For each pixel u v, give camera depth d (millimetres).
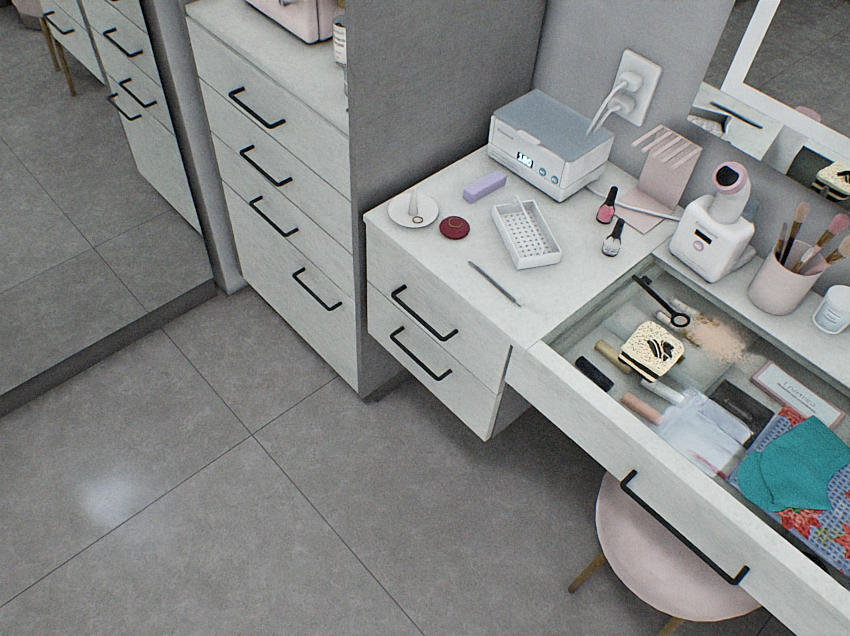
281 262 1738
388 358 1770
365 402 1912
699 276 1215
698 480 970
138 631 1519
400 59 1114
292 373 1960
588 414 1068
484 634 1551
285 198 1510
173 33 1460
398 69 1126
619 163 1386
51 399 1871
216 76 1449
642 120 1283
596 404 1040
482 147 1411
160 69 1556
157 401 1883
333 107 1203
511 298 1154
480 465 1810
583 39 1295
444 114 1288
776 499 940
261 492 1735
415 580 1618
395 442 1840
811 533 925
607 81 1304
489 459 1822
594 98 1348
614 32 1237
